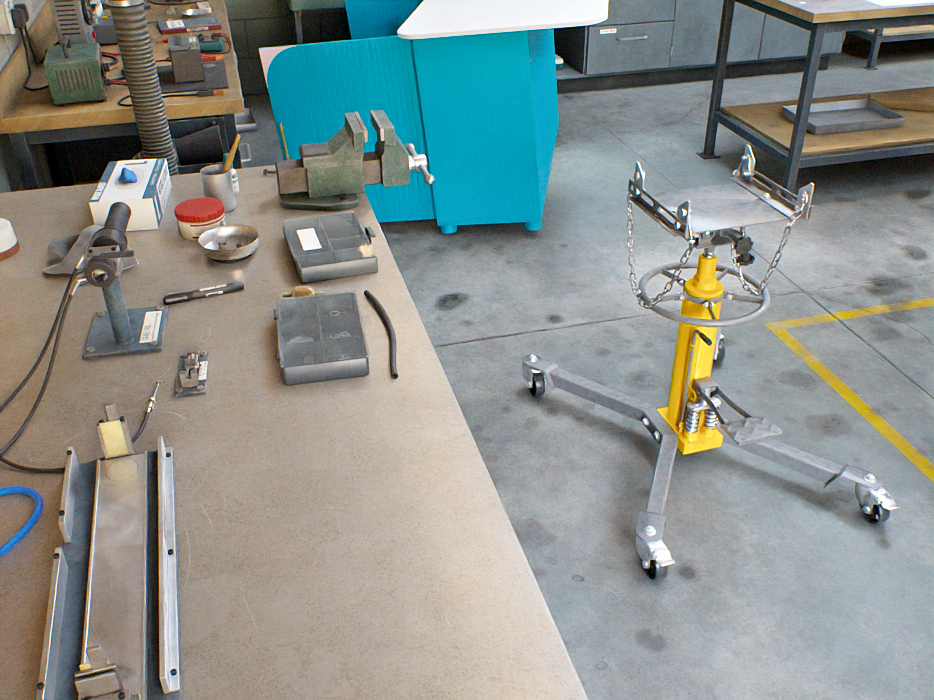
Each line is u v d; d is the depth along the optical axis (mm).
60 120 2471
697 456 2616
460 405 2840
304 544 1072
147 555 1038
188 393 1328
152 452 1204
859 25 3689
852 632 2076
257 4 5388
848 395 2865
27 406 1314
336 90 3640
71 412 1300
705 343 2430
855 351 3082
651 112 5279
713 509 2427
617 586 2200
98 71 2501
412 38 3418
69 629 954
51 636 909
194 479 1173
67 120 2476
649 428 2617
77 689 832
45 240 1788
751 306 3348
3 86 2487
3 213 1902
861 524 2373
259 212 1893
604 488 2503
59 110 2492
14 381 1369
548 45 4310
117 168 1928
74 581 1011
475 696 893
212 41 2990
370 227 1739
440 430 1256
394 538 1079
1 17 2639
